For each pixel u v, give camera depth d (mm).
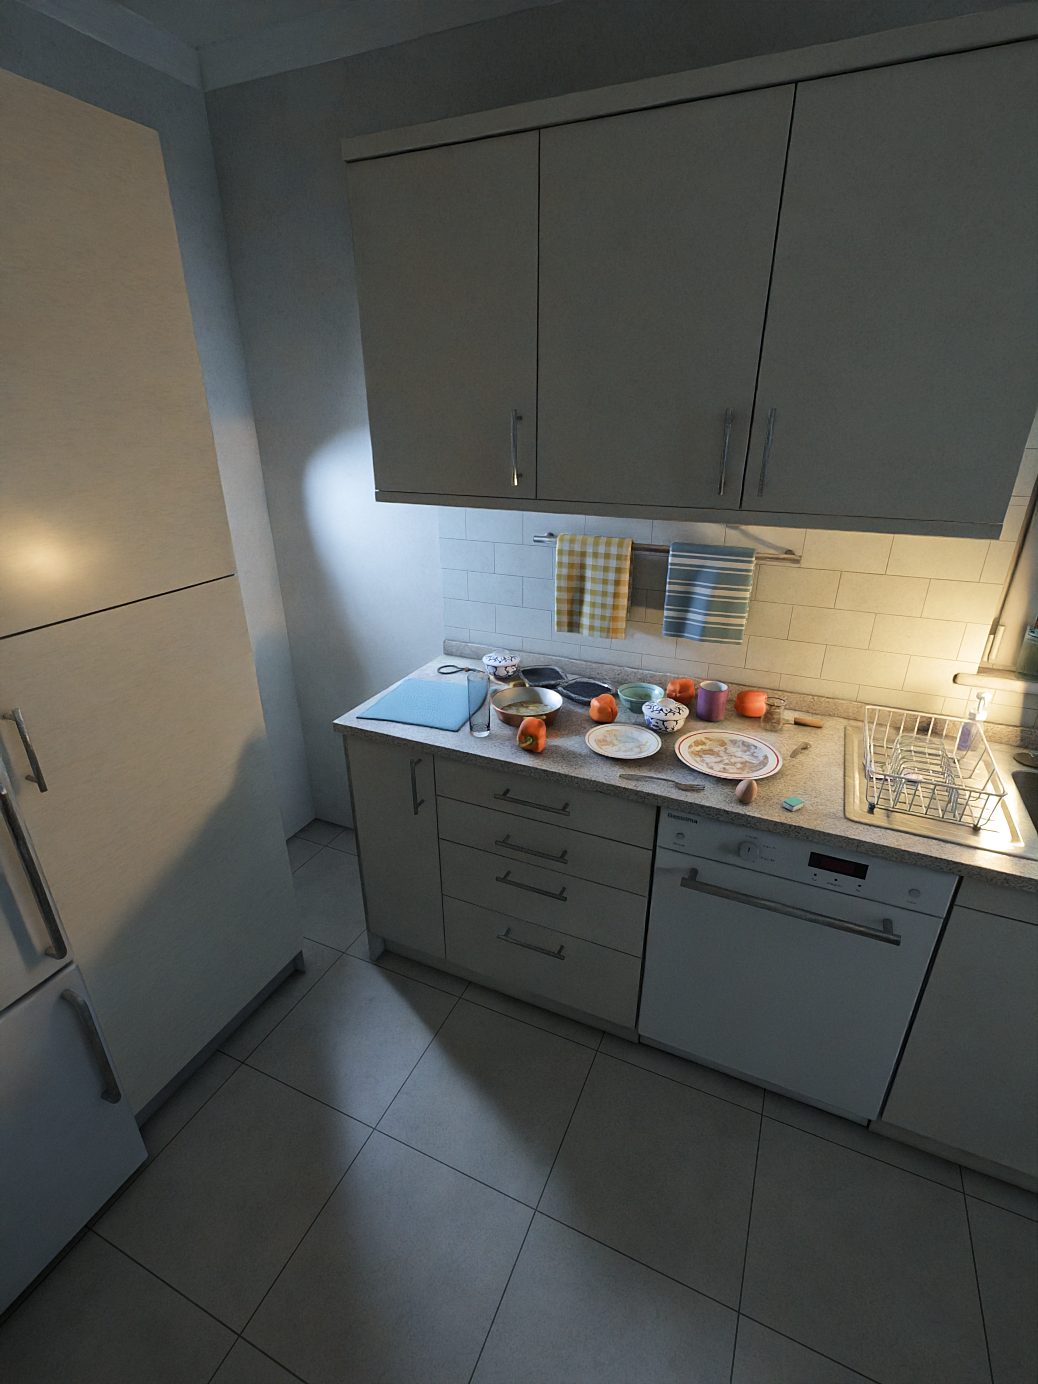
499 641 2202
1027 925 1264
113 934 1455
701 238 1279
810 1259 1425
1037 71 1021
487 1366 1268
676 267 1314
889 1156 1620
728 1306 1351
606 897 1673
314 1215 1505
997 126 1060
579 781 1537
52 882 1309
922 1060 1469
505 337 1503
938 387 1214
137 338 1282
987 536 1267
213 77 1885
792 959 1509
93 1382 1250
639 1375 1256
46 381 1150
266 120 1883
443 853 1861
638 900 1633
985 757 1607
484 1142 1652
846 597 1710
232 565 1580
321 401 2151
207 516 1494
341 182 1860
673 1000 1706
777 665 1849
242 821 1752
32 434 1143
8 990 1201
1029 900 1245
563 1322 1328
